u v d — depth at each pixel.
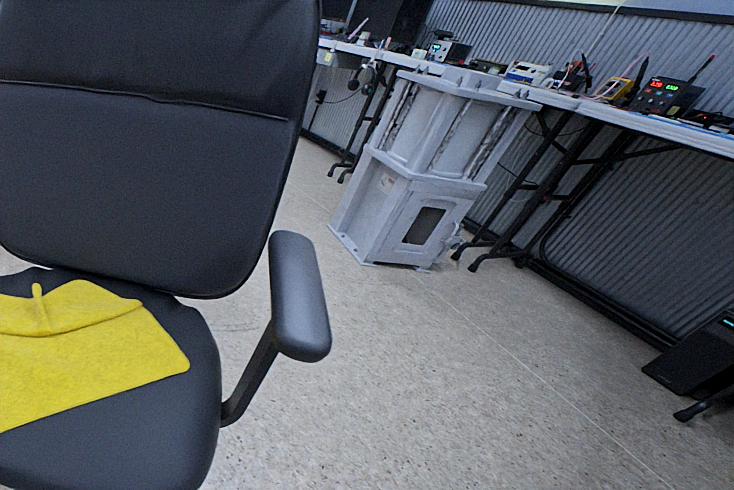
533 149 1.950
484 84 1.394
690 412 1.208
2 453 0.512
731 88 1.246
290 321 0.442
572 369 1.427
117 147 0.628
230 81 0.534
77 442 0.520
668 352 1.350
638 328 1.608
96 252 0.746
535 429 1.191
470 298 1.769
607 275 1.720
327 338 0.426
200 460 0.522
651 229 1.543
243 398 0.606
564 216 1.842
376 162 1.846
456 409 1.247
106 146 0.632
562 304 1.799
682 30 1.335
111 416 0.549
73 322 0.660
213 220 0.647
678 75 1.375
